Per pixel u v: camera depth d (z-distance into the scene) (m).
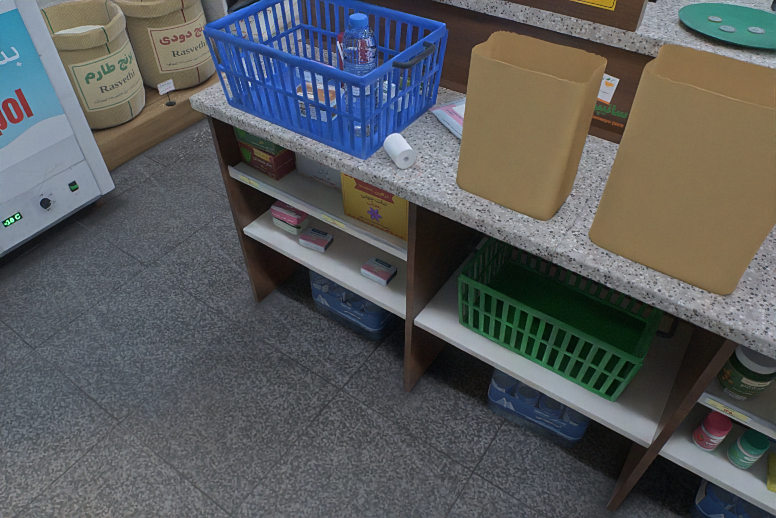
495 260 1.404
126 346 1.576
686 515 1.243
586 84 0.732
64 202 1.835
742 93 0.716
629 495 1.277
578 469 1.322
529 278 1.353
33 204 1.747
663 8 1.029
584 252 0.847
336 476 1.310
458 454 1.350
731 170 0.669
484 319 1.262
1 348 1.569
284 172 1.325
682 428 1.074
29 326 1.625
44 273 1.780
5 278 1.763
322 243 1.411
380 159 1.020
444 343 1.568
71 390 1.471
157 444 1.365
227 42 1.024
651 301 0.802
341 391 1.475
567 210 0.918
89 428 1.393
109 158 2.147
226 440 1.374
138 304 1.688
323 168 1.271
